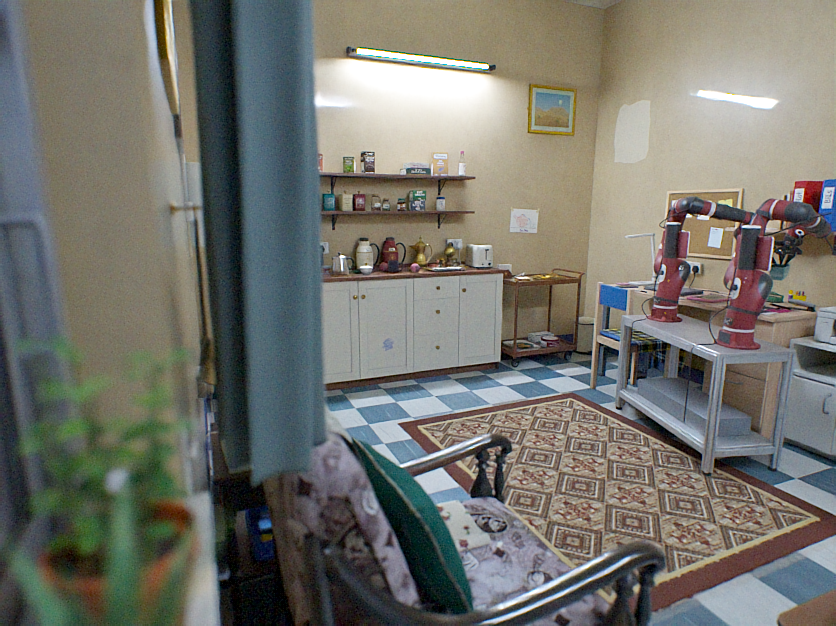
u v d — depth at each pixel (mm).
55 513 572
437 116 4276
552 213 4893
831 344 2838
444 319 4134
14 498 509
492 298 4283
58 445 394
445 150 4358
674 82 4094
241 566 1715
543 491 2513
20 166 504
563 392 3885
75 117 525
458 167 4432
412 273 3985
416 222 4373
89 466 368
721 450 2639
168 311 651
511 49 4426
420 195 4228
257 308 757
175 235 1061
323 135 3949
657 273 3428
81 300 556
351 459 975
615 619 1213
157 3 920
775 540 2140
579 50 4688
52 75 511
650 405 3216
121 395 588
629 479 2626
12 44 464
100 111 532
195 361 1939
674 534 2181
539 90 4593
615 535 2174
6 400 495
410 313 4007
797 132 3296
